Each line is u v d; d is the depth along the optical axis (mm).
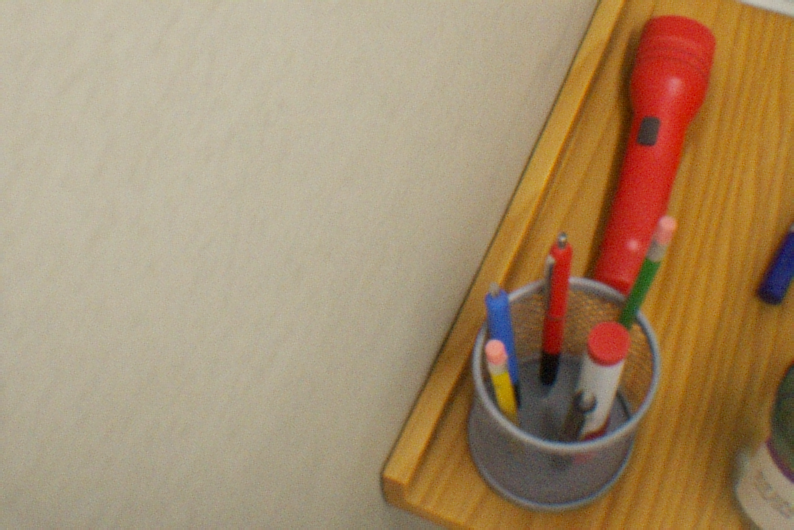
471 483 629
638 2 796
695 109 716
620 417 638
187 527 364
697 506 607
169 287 295
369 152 412
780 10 778
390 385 563
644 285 543
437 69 459
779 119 735
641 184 685
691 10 788
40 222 231
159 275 288
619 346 522
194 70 272
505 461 631
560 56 700
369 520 632
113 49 237
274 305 372
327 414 474
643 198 680
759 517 573
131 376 291
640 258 665
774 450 529
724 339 659
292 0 310
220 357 343
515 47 576
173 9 254
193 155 285
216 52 279
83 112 233
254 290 351
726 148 728
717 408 636
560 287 569
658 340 664
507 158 647
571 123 719
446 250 578
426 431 621
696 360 654
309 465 475
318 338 427
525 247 706
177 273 297
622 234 671
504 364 501
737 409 635
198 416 342
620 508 612
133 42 243
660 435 632
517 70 598
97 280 260
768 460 539
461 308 659
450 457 639
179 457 338
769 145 725
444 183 529
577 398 513
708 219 702
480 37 506
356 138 394
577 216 714
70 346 257
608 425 636
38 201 228
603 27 754
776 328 658
